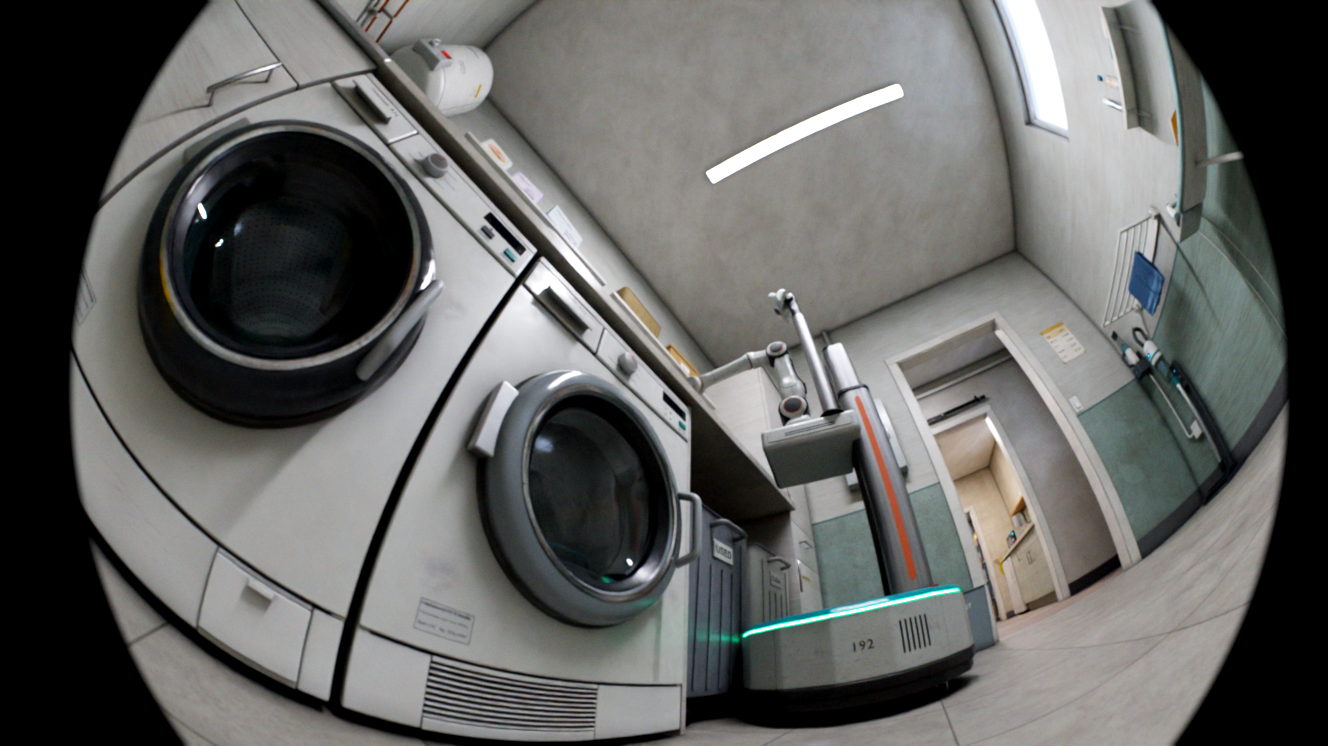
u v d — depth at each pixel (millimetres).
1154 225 559
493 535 404
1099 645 197
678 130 1957
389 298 353
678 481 868
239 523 145
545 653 387
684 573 735
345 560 236
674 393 1077
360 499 278
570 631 438
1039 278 1947
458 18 935
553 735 322
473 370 481
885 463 971
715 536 997
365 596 238
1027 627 1032
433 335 435
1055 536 1801
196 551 88
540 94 1737
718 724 622
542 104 1789
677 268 2714
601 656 458
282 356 214
